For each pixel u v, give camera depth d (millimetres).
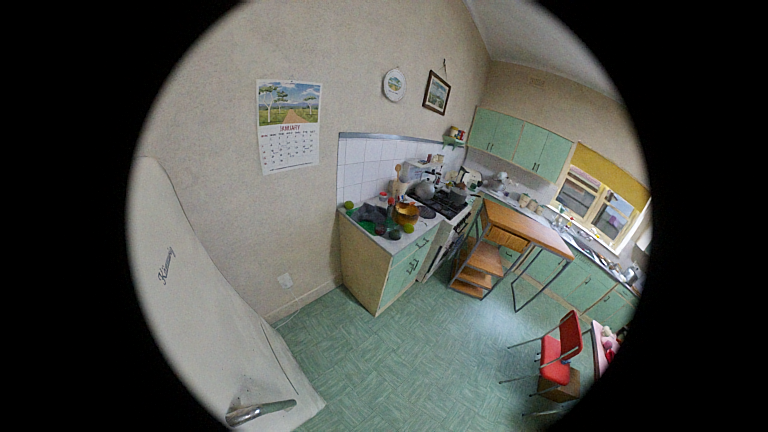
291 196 759
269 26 244
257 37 248
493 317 1374
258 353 339
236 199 535
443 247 1324
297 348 914
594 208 1247
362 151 952
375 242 850
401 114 1015
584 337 920
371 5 391
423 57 818
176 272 149
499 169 2157
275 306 993
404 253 940
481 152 2269
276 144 564
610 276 854
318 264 1171
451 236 1341
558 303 1479
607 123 714
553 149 1315
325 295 1385
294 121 568
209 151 359
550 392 493
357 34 482
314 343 990
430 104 1156
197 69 169
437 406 682
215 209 468
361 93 723
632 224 743
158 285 88
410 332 1218
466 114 1751
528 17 453
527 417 439
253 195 594
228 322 279
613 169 866
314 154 732
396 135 1083
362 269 1116
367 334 1153
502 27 766
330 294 1406
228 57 226
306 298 1216
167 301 96
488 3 522
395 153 1184
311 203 878
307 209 876
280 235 808
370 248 942
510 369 870
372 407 663
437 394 765
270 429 111
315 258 1116
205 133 316
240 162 483
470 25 844
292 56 389
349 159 914
